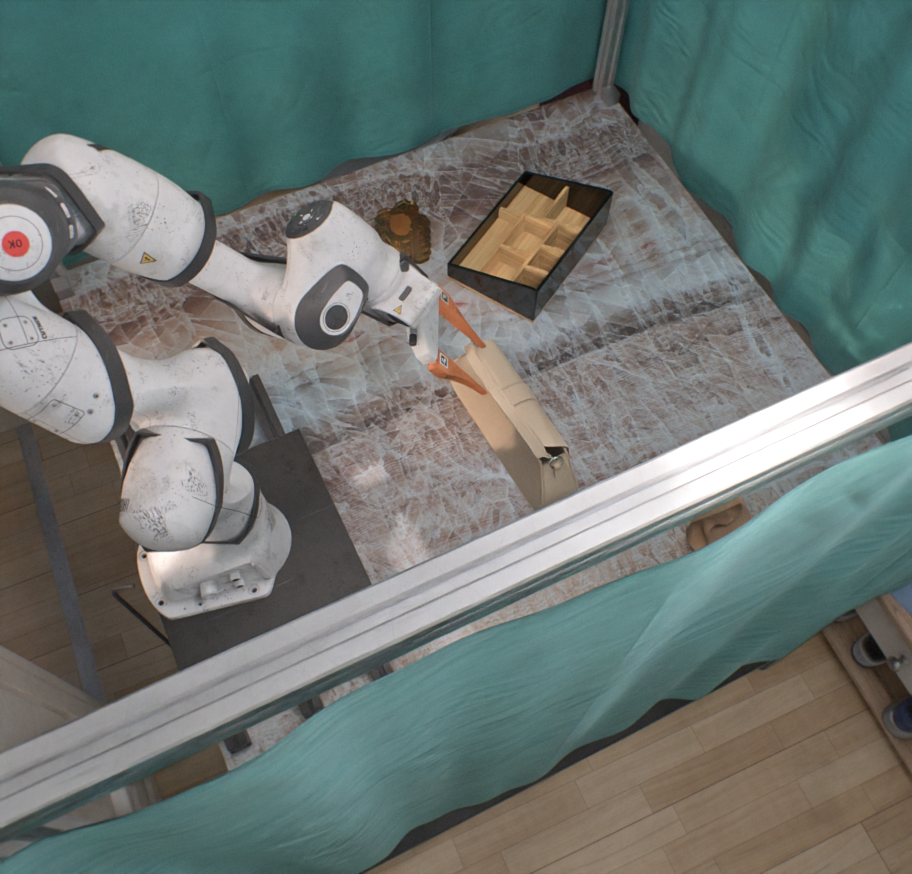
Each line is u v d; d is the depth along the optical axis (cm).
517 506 147.0
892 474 52.9
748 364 159.7
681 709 220.5
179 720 40.1
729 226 190.5
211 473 105.3
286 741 40.2
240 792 43.5
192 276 102.8
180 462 103.3
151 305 163.3
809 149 142.8
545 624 45.0
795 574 72.0
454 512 146.3
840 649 218.6
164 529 101.7
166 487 101.9
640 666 77.6
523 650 48.5
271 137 164.0
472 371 146.2
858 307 145.5
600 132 183.6
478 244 168.7
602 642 55.5
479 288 162.7
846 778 214.0
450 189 176.4
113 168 92.4
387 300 119.7
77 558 235.1
